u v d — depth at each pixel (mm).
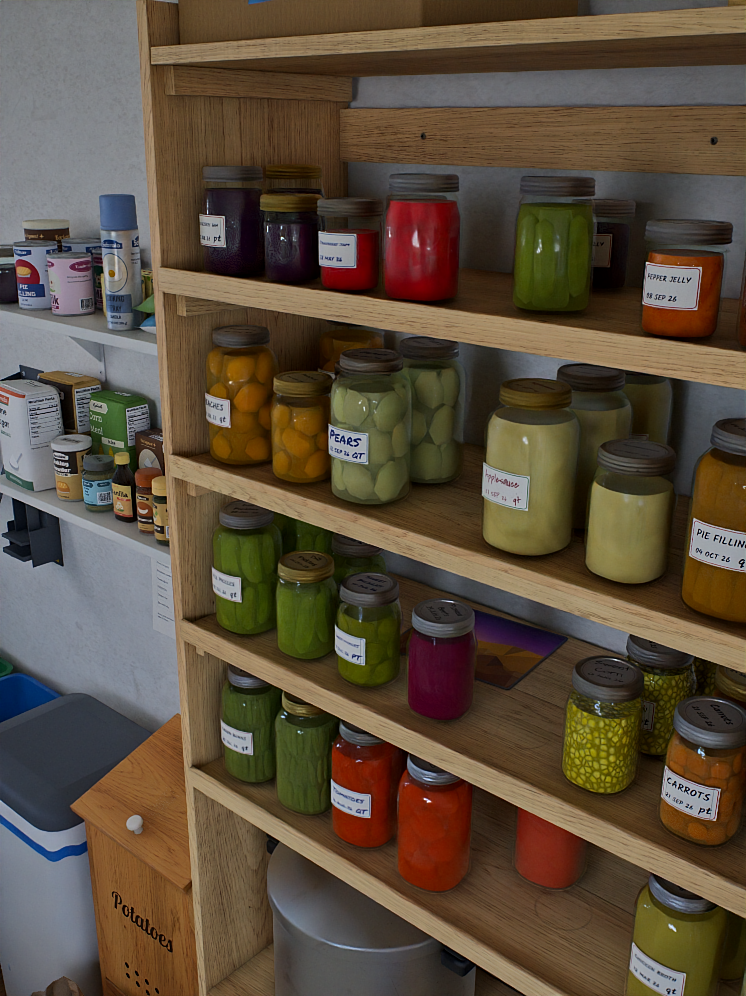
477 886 1284
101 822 1775
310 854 1350
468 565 1041
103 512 1815
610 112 1161
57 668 2457
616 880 1297
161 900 1731
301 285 1194
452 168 1352
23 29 1905
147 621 2134
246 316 1382
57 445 1830
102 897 1881
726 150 1086
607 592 972
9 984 2214
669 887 1038
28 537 2250
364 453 1153
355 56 1025
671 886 1039
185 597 1417
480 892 1273
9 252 1816
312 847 1343
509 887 1282
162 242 1252
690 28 769
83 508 1833
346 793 1321
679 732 973
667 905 1031
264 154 1340
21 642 2551
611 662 1075
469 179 1338
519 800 1075
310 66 1188
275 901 1478
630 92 1165
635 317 1008
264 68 1234
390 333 1495
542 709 1227
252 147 1322
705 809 967
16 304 1852
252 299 1155
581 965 1162
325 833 1378
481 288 1188
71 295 1725
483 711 1222
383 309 1030
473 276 1287
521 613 1464
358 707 1210
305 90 1344
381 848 1350
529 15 1077
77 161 1896
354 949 1396
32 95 1938
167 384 1310
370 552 1371
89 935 1980
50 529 2261
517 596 1461
